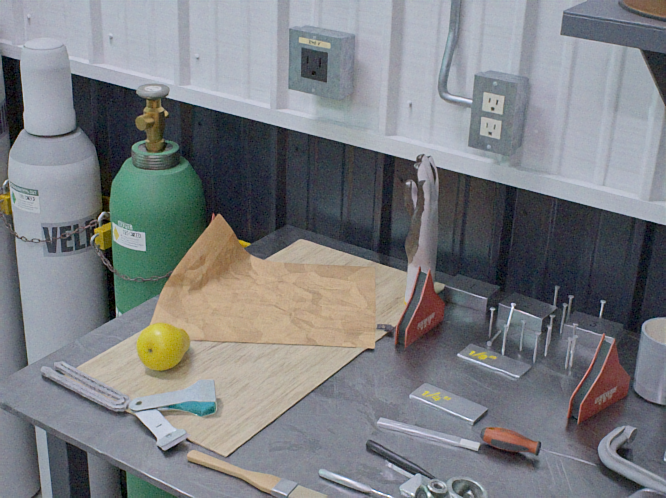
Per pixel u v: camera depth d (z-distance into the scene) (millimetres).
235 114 1955
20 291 2394
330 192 1919
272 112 1904
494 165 1685
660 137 1519
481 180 1732
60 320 2187
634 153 1569
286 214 1996
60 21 2164
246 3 1876
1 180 2250
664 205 1551
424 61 1716
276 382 1460
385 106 1765
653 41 1225
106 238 2098
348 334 1583
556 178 1636
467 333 1606
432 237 1629
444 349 1560
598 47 1544
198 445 1328
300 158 1931
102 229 2095
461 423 1390
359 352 1540
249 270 1761
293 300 1675
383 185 1826
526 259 1735
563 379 1496
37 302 2176
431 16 1678
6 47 2254
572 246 1679
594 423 1400
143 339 1450
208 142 2046
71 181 2072
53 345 2212
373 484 1269
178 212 1931
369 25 1751
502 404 1433
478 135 1631
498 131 1608
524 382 1485
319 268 1780
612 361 1400
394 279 1755
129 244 1950
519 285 1760
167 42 2018
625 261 1635
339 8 1773
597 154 1602
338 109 1845
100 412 1386
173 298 1652
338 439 1349
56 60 2011
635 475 1276
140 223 1923
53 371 1456
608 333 1568
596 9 1286
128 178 1926
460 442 1342
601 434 1377
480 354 1545
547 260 1712
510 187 1693
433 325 1616
